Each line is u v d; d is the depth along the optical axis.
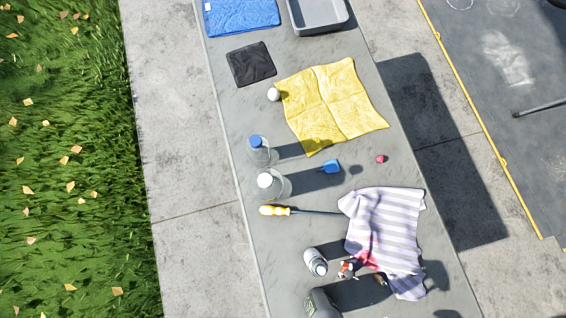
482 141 1.454
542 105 1.410
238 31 0.768
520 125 1.473
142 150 1.459
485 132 1.460
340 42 0.760
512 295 1.253
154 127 1.494
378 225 0.614
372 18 1.673
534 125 1.472
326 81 0.722
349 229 0.614
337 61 0.744
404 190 0.632
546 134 1.458
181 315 1.244
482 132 1.469
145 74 1.583
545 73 1.556
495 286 1.264
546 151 1.432
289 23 0.779
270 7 0.784
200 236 1.337
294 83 0.722
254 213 0.636
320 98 0.710
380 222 0.619
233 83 0.729
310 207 0.639
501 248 1.308
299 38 0.765
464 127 1.476
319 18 0.779
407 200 0.635
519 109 1.498
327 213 0.624
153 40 1.646
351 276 0.530
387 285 0.535
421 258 0.606
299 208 0.638
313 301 0.519
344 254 0.610
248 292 1.267
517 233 1.326
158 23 1.679
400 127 0.690
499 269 1.283
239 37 0.768
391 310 0.579
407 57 1.597
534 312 1.234
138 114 1.516
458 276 0.596
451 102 1.517
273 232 0.624
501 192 1.380
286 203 0.642
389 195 0.637
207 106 1.525
